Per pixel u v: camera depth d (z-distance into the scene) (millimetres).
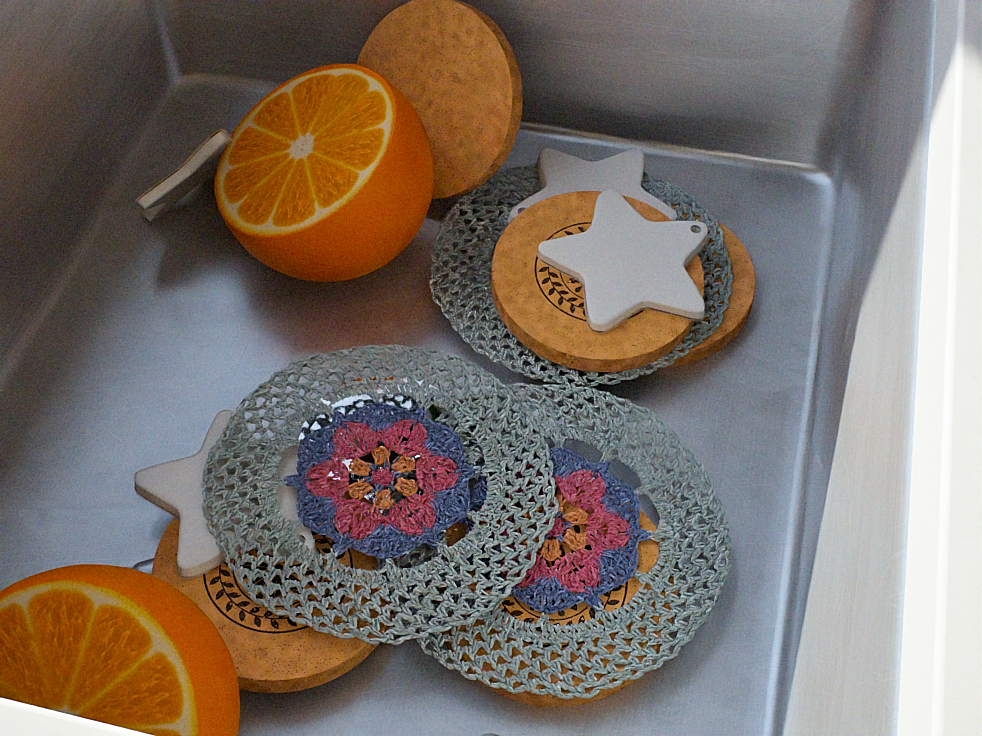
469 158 599
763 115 615
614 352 538
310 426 544
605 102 633
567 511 505
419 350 544
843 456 422
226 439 510
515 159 644
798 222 613
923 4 435
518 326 544
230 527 485
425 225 617
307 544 486
